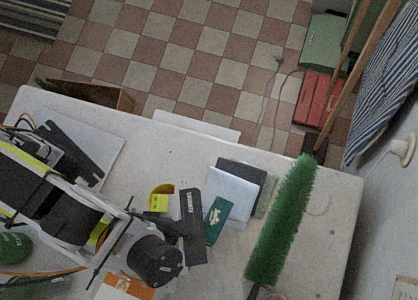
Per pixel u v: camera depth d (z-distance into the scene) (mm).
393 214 842
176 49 1932
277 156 970
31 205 469
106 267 486
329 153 1858
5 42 1893
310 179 900
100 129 960
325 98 1852
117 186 932
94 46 1913
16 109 959
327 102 1848
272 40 1971
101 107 974
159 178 941
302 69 1945
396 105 937
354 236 1161
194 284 893
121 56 1909
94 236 530
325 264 918
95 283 882
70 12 1945
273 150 1847
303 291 902
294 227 866
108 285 816
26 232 898
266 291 898
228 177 922
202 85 1899
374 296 818
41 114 949
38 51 1892
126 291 816
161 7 1978
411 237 700
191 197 600
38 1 1943
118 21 1949
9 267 879
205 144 965
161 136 964
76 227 465
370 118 1217
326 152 1816
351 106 1916
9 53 1881
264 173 931
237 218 914
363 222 1096
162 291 828
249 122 1870
